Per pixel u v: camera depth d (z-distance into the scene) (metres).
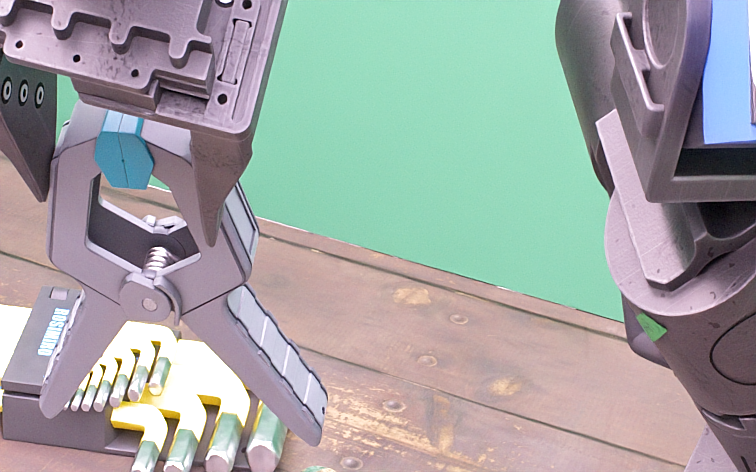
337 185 1.085
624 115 0.428
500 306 1.039
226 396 0.885
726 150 0.422
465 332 1.008
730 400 0.460
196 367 0.907
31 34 0.522
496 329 1.014
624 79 0.415
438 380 0.958
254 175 1.109
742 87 0.372
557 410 0.941
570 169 1.015
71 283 1.022
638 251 0.446
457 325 1.014
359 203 1.083
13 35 0.522
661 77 0.402
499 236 1.049
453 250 1.065
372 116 1.059
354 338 0.992
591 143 0.490
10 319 0.905
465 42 1.018
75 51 0.519
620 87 0.430
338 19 1.048
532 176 1.027
